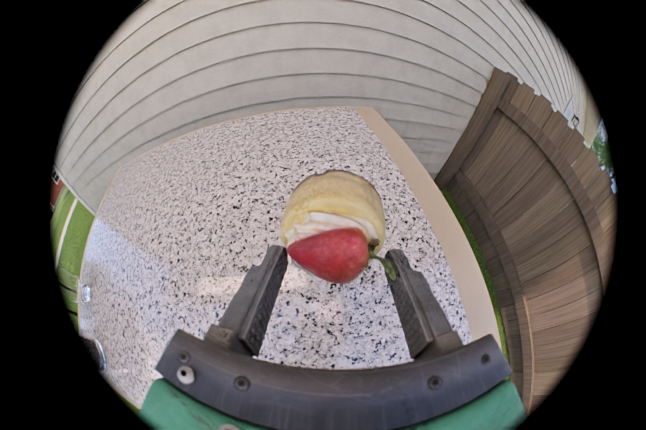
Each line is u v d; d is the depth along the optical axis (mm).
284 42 400
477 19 229
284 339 174
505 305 714
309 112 486
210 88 451
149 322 131
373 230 102
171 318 151
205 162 338
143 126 402
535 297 465
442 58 492
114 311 99
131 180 295
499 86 496
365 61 525
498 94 545
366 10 319
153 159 350
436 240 270
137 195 267
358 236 88
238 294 67
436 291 219
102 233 176
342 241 85
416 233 275
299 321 190
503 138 690
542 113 328
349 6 303
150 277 176
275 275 91
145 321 128
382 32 408
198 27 213
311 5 285
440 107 753
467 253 258
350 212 99
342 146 389
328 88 615
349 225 94
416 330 58
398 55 498
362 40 438
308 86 590
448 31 350
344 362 162
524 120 465
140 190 277
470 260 250
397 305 83
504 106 570
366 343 178
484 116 708
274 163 342
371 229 101
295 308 199
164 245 215
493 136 768
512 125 584
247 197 290
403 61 528
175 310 161
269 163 341
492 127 751
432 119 829
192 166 330
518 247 677
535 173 511
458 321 189
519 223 673
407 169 366
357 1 282
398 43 449
